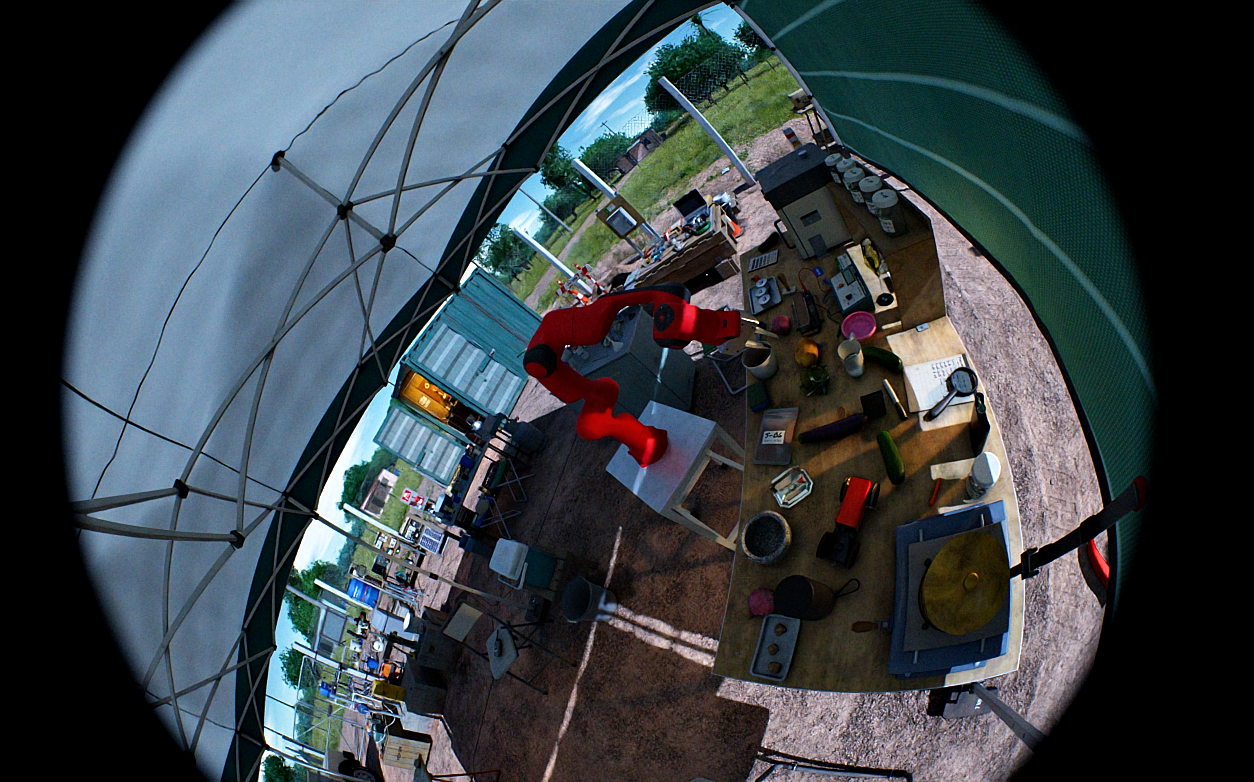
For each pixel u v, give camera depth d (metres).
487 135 1.311
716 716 0.977
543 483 3.590
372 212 1.330
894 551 0.456
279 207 0.712
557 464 3.592
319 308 1.293
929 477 0.465
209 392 0.620
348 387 1.844
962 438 0.424
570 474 3.258
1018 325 0.648
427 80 0.739
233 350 0.743
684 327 0.703
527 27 0.675
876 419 0.647
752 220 3.363
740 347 0.809
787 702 0.821
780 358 1.025
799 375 0.925
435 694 2.338
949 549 0.253
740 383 2.197
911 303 0.591
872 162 0.696
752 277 1.371
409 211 1.541
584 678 1.622
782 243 1.351
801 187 0.899
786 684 0.450
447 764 1.629
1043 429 0.442
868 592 0.453
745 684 1.013
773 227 2.928
